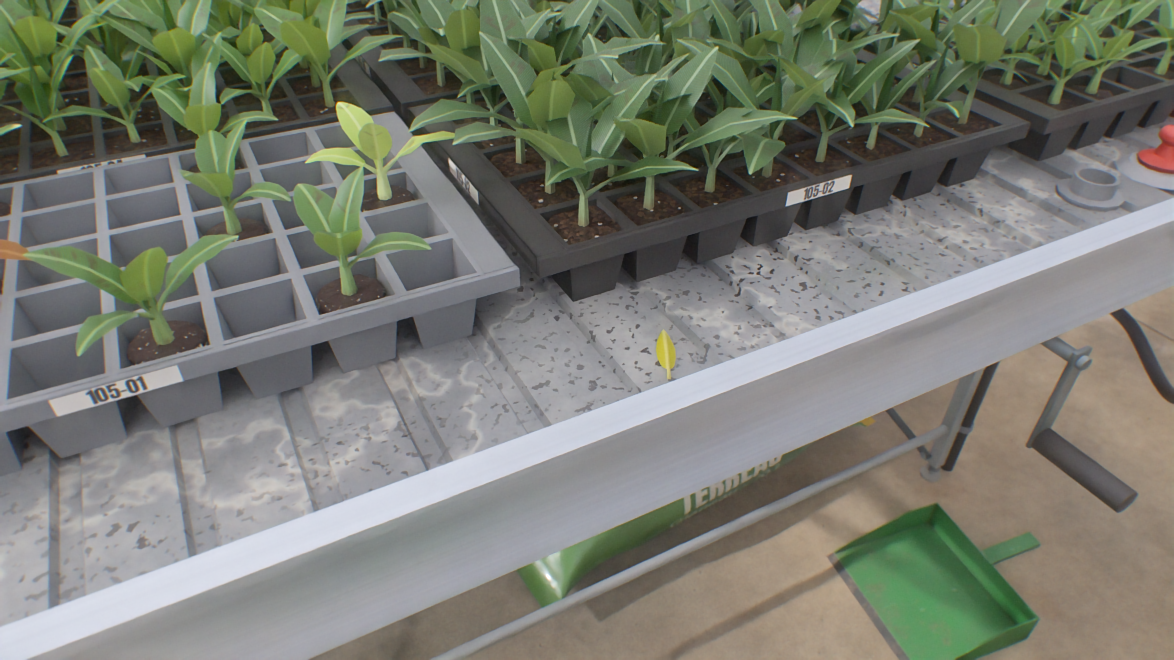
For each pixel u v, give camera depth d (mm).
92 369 527
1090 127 846
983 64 728
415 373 572
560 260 589
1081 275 680
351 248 530
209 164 606
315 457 518
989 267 638
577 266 600
